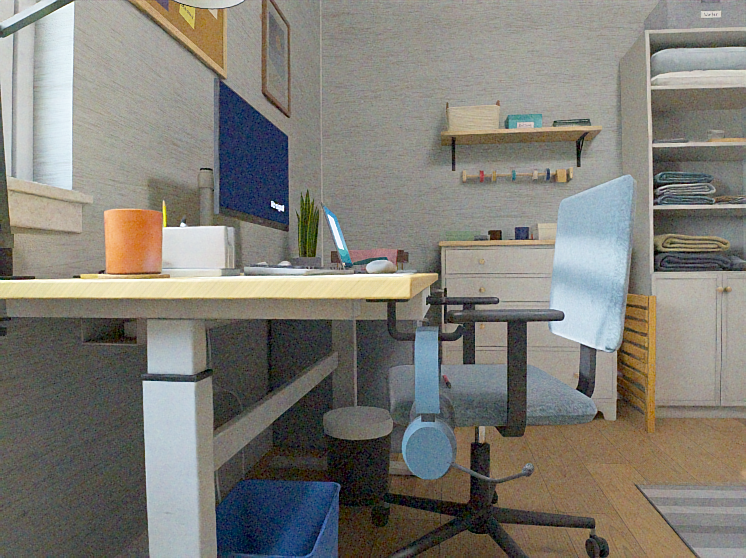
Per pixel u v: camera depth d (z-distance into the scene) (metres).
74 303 0.730
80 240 1.074
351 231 3.175
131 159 1.253
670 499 1.613
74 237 1.056
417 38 3.092
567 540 1.397
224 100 1.226
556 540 1.399
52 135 1.053
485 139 2.937
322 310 0.675
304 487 1.072
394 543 1.403
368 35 3.136
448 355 2.643
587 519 1.319
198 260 0.961
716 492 1.648
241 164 1.329
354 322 1.908
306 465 1.922
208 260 0.958
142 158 1.300
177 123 1.471
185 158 1.519
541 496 1.684
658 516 1.514
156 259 0.752
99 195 1.135
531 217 3.015
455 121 2.864
